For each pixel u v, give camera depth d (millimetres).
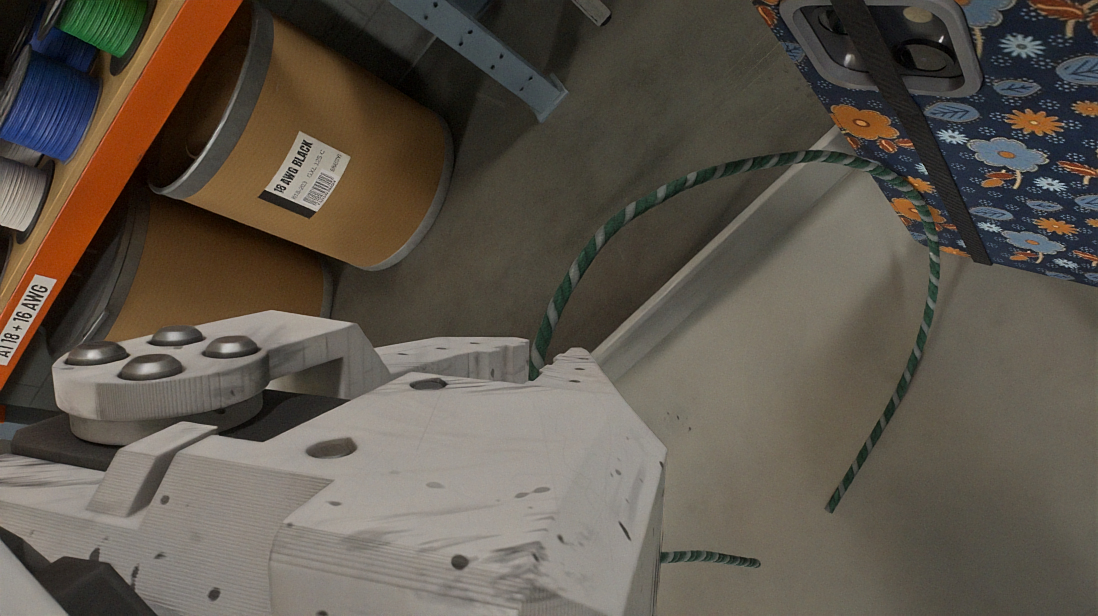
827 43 142
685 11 1497
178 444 63
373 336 1900
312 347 88
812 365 257
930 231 204
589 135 1579
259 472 57
